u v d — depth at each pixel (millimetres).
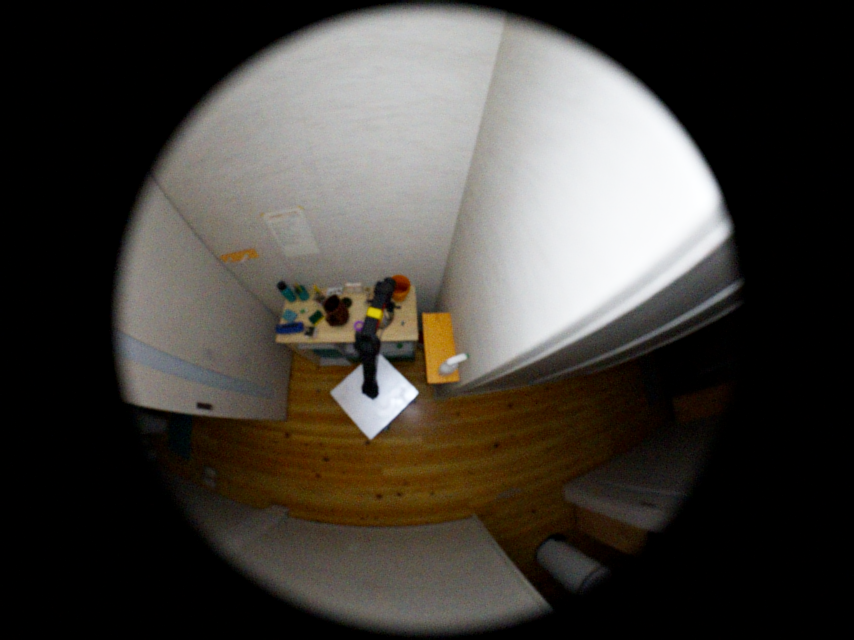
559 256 272
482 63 287
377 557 753
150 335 375
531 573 902
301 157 497
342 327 1120
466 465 1449
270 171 504
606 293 191
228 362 882
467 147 548
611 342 716
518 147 318
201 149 307
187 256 565
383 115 429
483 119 438
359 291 1227
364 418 928
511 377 1254
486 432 1591
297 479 1221
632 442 1530
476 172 563
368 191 682
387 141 512
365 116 423
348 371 1723
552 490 1337
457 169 628
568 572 628
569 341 346
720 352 1515
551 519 1191
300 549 682
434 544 908
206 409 645
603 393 1816
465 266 768
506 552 1048
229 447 1194
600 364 1321
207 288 727
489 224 521
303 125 399
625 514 643
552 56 133
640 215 128
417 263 1110
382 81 331
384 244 955
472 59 279
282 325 1026
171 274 481
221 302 844
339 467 1337
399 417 1594
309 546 739
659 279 158
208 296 738
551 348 398
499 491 1346
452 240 947
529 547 1059
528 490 1346
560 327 281
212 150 334
